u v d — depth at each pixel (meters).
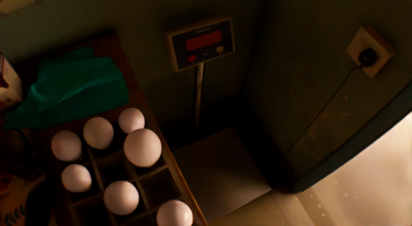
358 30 0.613
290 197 1.266
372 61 0.544
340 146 0.852
